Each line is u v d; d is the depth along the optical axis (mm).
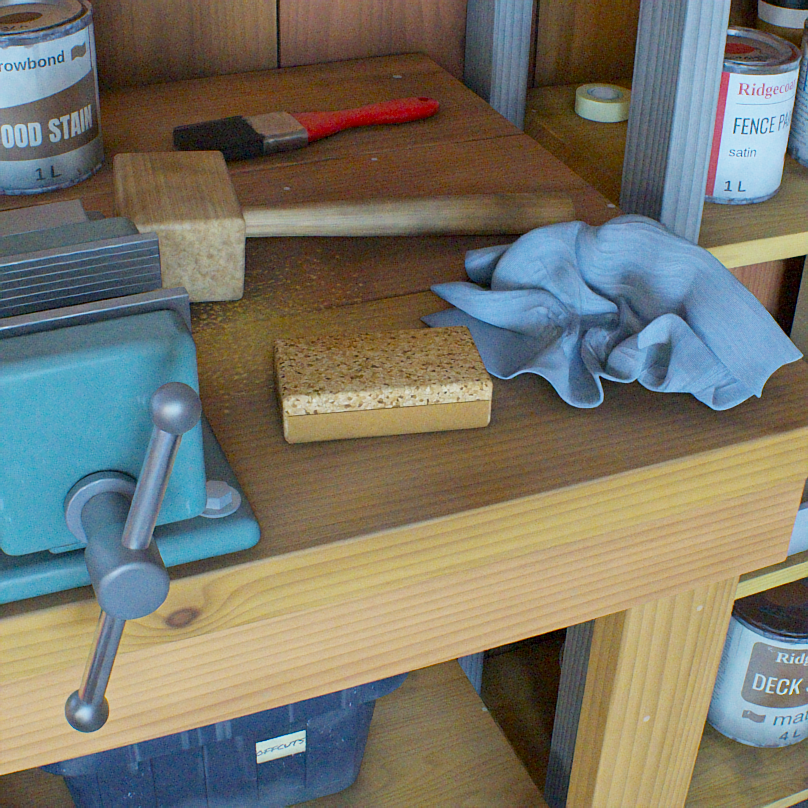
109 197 932
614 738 906
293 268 847
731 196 1072
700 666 901
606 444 693
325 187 954
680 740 942
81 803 1133
